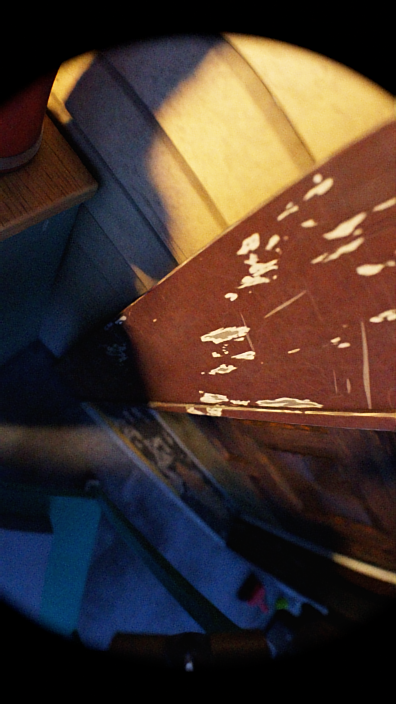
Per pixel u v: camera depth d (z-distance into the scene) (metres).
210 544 1.200
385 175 0.093
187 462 1.188
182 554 1.120
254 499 1.065
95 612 0.891
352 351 0.155
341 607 0.670
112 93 0.174
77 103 0.192
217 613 0.330
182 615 1.073
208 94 0.140
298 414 0.218
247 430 0.712
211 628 0.310
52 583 0.666
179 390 0.352
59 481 0.912
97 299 0.406
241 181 0.163
